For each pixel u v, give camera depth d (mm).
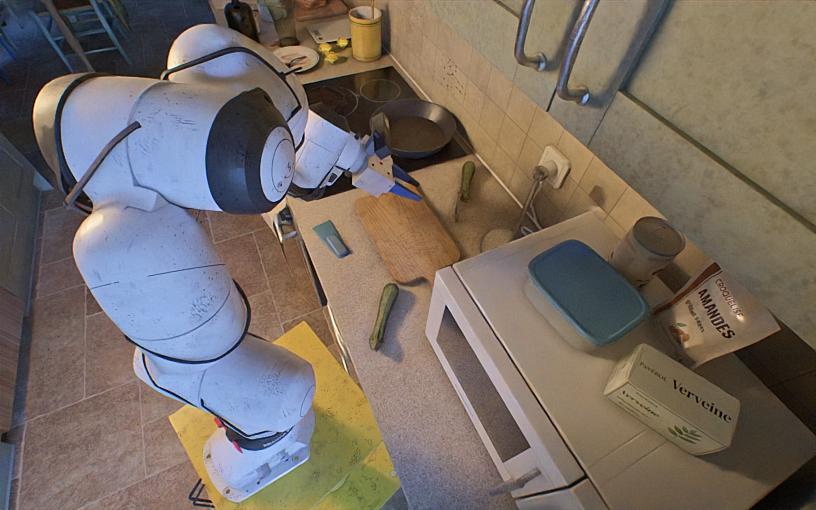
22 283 1845
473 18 524
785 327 589
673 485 469
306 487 739
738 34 273
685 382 477
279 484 740
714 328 490
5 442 1491
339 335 957
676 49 313
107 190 322
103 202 321
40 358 1690
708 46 292
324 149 692
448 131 1261
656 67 333
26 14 3566
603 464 479
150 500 1401
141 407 1589
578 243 612
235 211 338
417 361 823
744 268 314
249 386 475
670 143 335
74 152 312
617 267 611
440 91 1318
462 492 684
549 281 568
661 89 335
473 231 1046
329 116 683
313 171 698
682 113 326
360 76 1477
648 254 555
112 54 3212
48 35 2764
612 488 464
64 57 2899
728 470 481
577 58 393
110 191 321
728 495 465
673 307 559
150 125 300
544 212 1025
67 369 1667
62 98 309
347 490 1434
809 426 605
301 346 906
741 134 292
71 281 1924
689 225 344
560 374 545
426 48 1308
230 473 689
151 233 308
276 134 329
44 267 1965
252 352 504
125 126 300
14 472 1435
